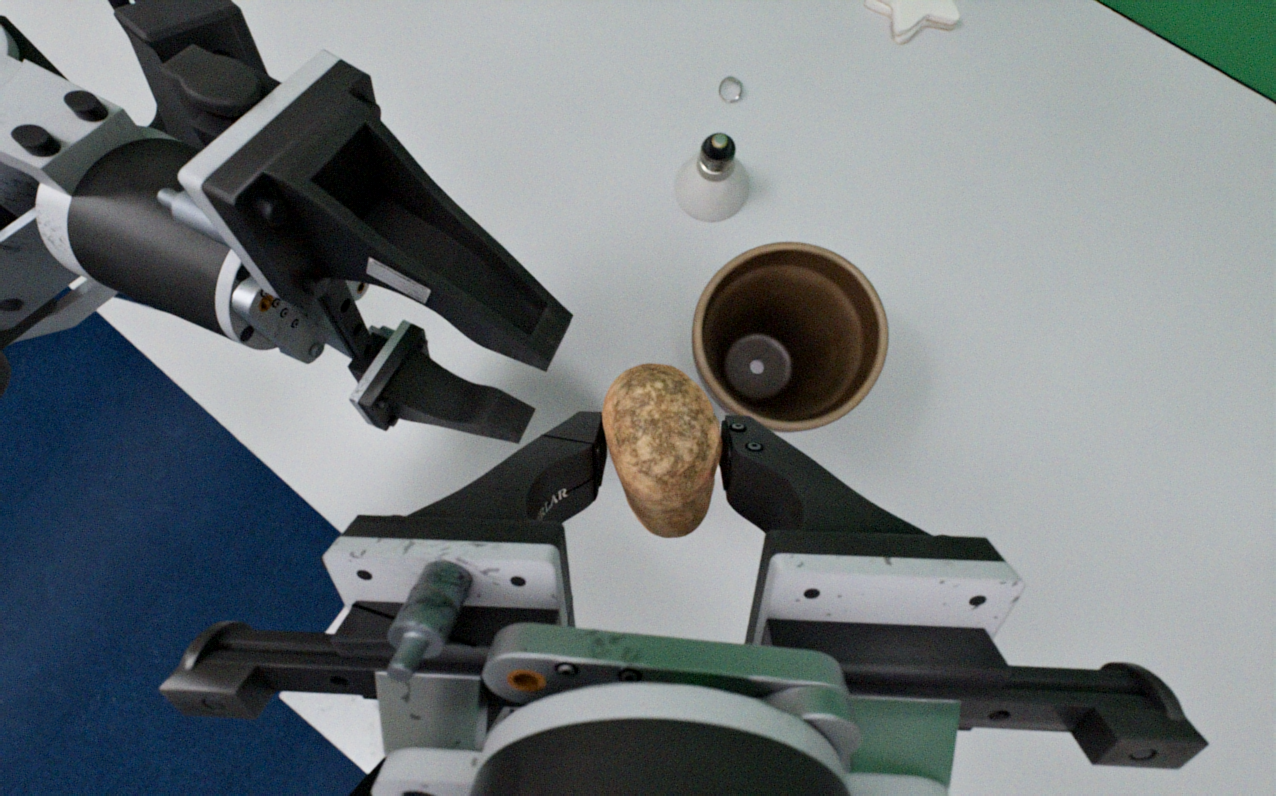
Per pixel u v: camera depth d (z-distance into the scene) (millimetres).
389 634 72
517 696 70
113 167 134
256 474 1135
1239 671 320
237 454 1143
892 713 77
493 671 67
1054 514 339
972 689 80
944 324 360
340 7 422
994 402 351
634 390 127
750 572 344
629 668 65
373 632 83
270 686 86
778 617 85
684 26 403
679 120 392
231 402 379
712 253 376
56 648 1104
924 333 360
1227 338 349
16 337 160
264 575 1103
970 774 320
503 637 68
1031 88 381
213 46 176
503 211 389
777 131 387
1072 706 78
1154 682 79
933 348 358
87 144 129
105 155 134
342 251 109
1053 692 79
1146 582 330
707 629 340
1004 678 78
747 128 388
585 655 65
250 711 82
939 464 347
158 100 159
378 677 82
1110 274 359
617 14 408
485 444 365
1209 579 329
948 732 74
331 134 97
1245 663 321
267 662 84
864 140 382
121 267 139
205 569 1111
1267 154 365
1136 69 379
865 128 383
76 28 433
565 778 51
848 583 80
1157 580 330
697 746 52
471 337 132
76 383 1187
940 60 388
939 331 360
